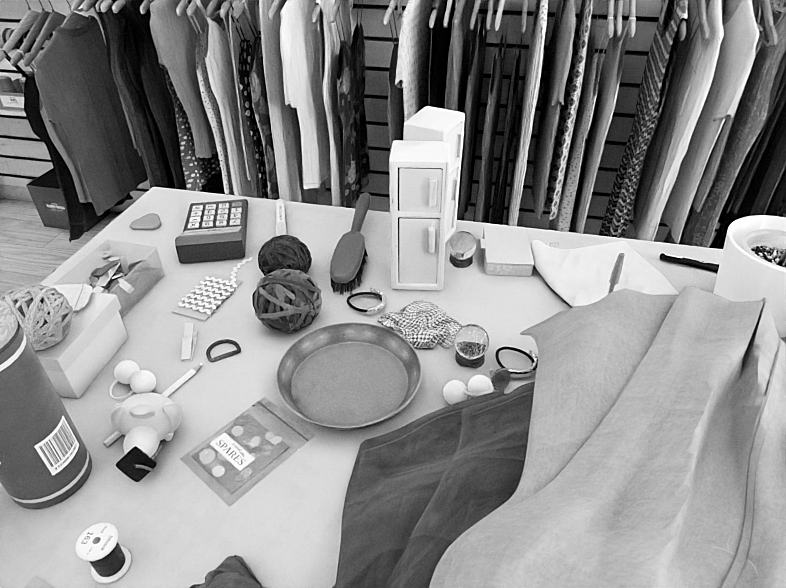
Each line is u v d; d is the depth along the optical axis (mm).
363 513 511
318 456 630
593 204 2156
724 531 354
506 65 1925
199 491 597
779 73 1405
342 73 1636
